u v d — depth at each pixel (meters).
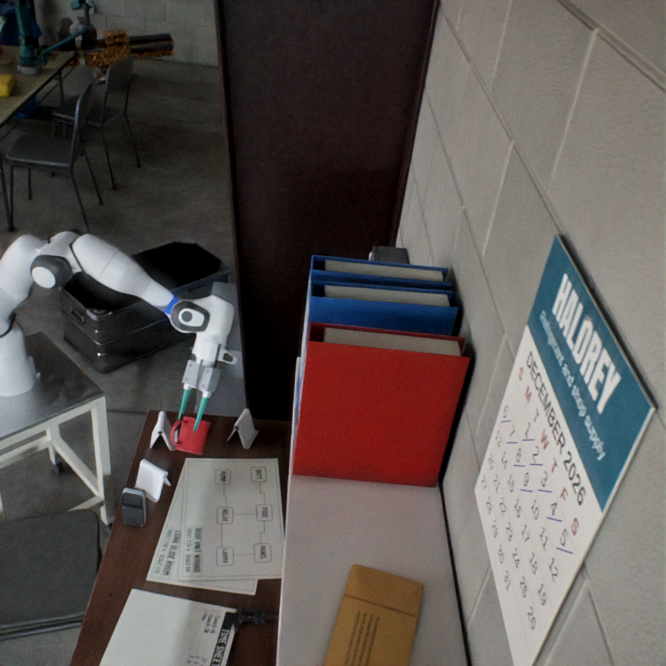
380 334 1.198
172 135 6.303
